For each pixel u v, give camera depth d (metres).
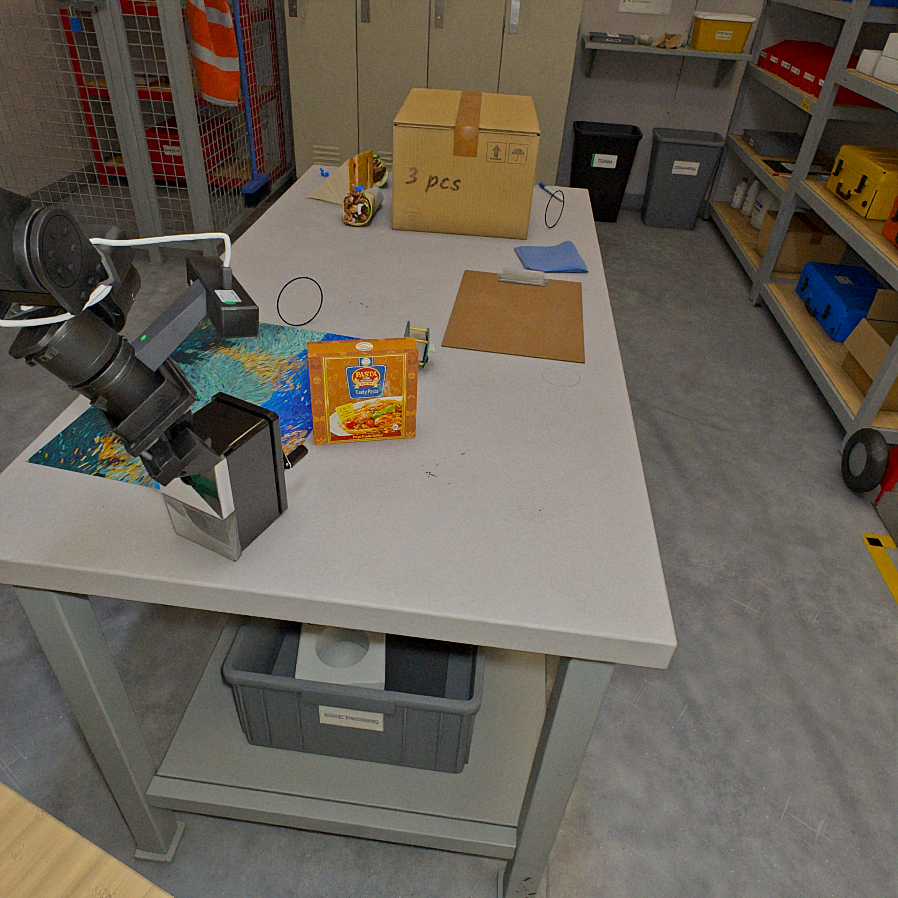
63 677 0.881
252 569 0.692
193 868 1.189
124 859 1.195
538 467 0.852
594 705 0.786
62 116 3.823
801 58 3.319
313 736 1.093
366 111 3.704
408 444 0.876
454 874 1.205
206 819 1.255
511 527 0.762
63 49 3.770
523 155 1.392
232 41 2.795
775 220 3.083
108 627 1.580
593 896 1.189
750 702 1.515
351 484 0.806
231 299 0.538
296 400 0.942
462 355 1.069
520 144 1.379
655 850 1.255
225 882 1.175
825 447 2.327
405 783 1.108
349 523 0.753
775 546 1.922
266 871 1.192
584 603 0.680
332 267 1.318
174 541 0.717
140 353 0.560
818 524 2.007
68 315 0.490
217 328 0.540
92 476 0.792
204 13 2.679
